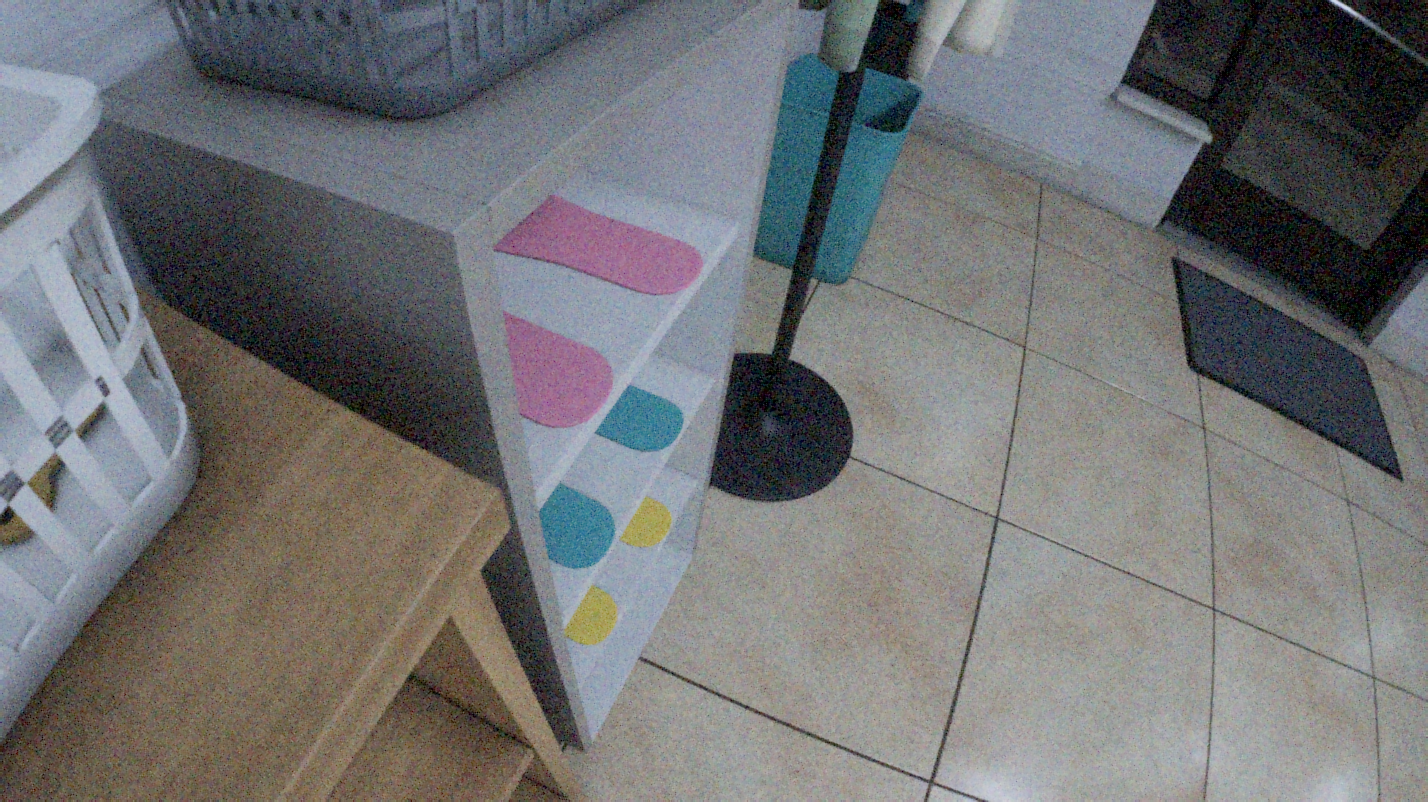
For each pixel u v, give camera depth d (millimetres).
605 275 504
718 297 647
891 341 1531
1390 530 1317
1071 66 1812
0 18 204
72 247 136
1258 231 1959
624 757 930
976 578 1168
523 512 345
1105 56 1737
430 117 248
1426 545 1294
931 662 1062
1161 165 1883
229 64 254
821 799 912
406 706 383
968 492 1286
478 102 257
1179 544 1246
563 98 263
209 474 167
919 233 1823
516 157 232
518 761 371
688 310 676
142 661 132
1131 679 1053
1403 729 964
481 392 264
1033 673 1056
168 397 162
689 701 994
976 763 955
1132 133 1863
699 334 694
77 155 94
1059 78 1857
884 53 1745
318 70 237
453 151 232
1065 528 1251
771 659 1048
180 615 141
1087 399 1484
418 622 157
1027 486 1308
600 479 633
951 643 1085
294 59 237
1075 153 2003
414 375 280
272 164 222
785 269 1654
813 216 943
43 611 115
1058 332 1625
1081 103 1878
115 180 290
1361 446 1498
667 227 555
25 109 102
